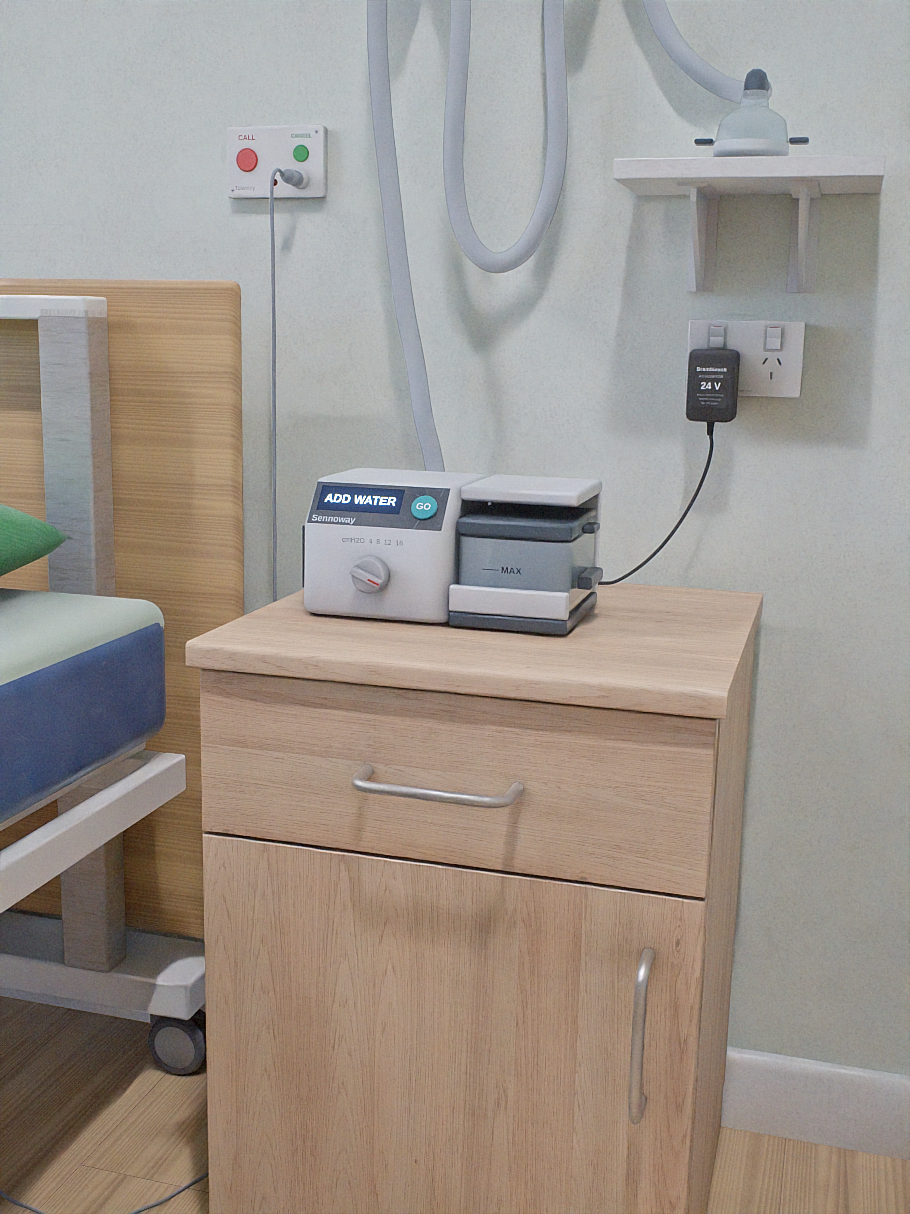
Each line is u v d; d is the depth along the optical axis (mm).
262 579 1582
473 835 1095
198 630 1503
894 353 1336
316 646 1120
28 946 1623
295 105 1464
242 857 1161
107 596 1491
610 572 1460
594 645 1145
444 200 1436
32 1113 1522
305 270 1496
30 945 1626
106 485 1471
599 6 1355
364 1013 1155
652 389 1411
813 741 1431
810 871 1458
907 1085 1458
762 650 1429
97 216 1556
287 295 1507
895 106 1294
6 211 1588
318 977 1162
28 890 1157
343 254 1480
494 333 1448
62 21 1523
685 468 1416
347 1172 1191
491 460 1475
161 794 1378
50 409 1439
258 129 1468
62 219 1569
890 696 1399
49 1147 1460
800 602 1408
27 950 1613
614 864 1064
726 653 1126
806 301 1351
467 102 1410
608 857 1065
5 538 1321
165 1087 1579
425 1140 1162
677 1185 1101
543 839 1078
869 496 1368
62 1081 1587
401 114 1432
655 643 1157
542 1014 1107
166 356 1452
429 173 1436
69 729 1214
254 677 1125
